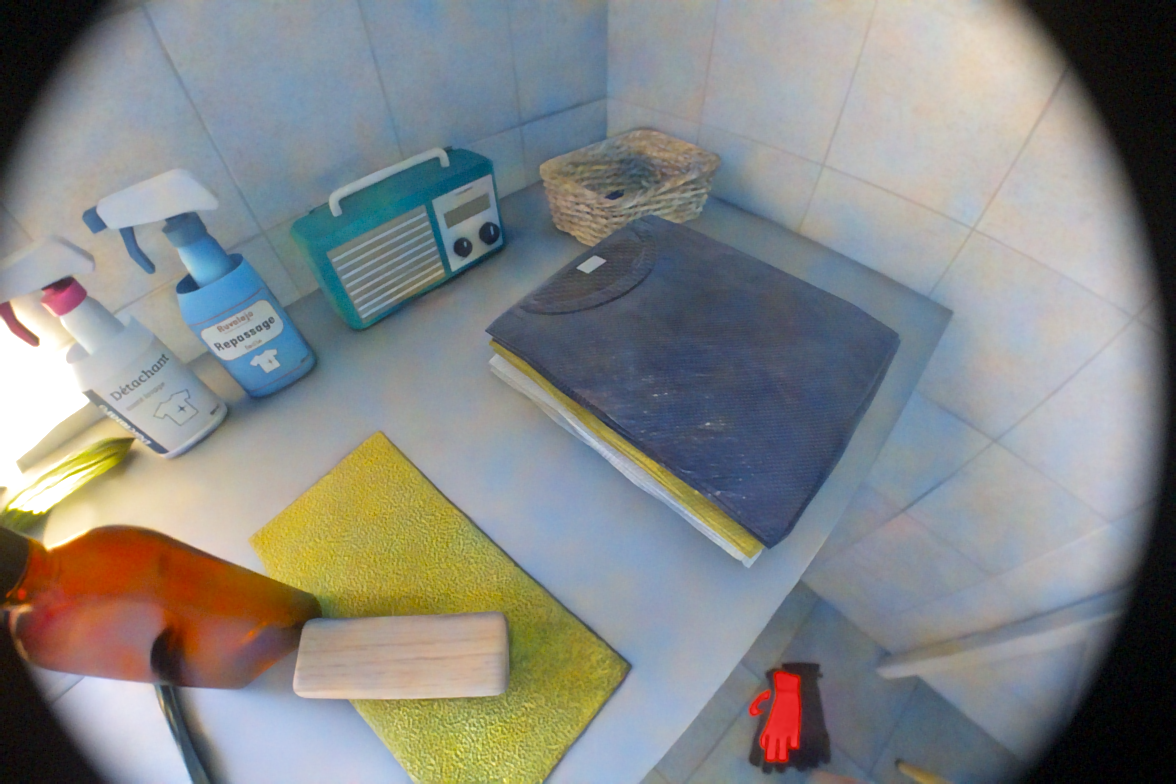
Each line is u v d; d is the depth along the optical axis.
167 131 0.337
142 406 0.333
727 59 0.514
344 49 0.404
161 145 0.340
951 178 0.405
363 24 0.401
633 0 0.550
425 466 0.373
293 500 0.356
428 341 0.472
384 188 0.449
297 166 0.445
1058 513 0.484
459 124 0.552
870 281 0.512
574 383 0.345
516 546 0.326
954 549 0.664
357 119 0.460
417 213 0.446
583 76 0.638
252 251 0.462
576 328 0.372
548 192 0.556
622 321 0.372
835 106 0.455
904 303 0.484
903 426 0.629
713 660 0.269
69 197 0.304
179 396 0.358
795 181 0.551
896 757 0.817
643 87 0.634
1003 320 0.439
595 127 0.721
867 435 0.372
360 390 0.432
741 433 0.301
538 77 0.587
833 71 0.432
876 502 0.756
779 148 0.541
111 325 0.294
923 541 0.712
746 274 0.402
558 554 0.321
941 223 0.440
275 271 0.496
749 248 0.561
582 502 0.347
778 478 0.278
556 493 0.353
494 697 0.260
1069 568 0.499
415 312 0.504
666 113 0.635
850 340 0.344
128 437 0.384
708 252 0.427
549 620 0.290
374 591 0.305
